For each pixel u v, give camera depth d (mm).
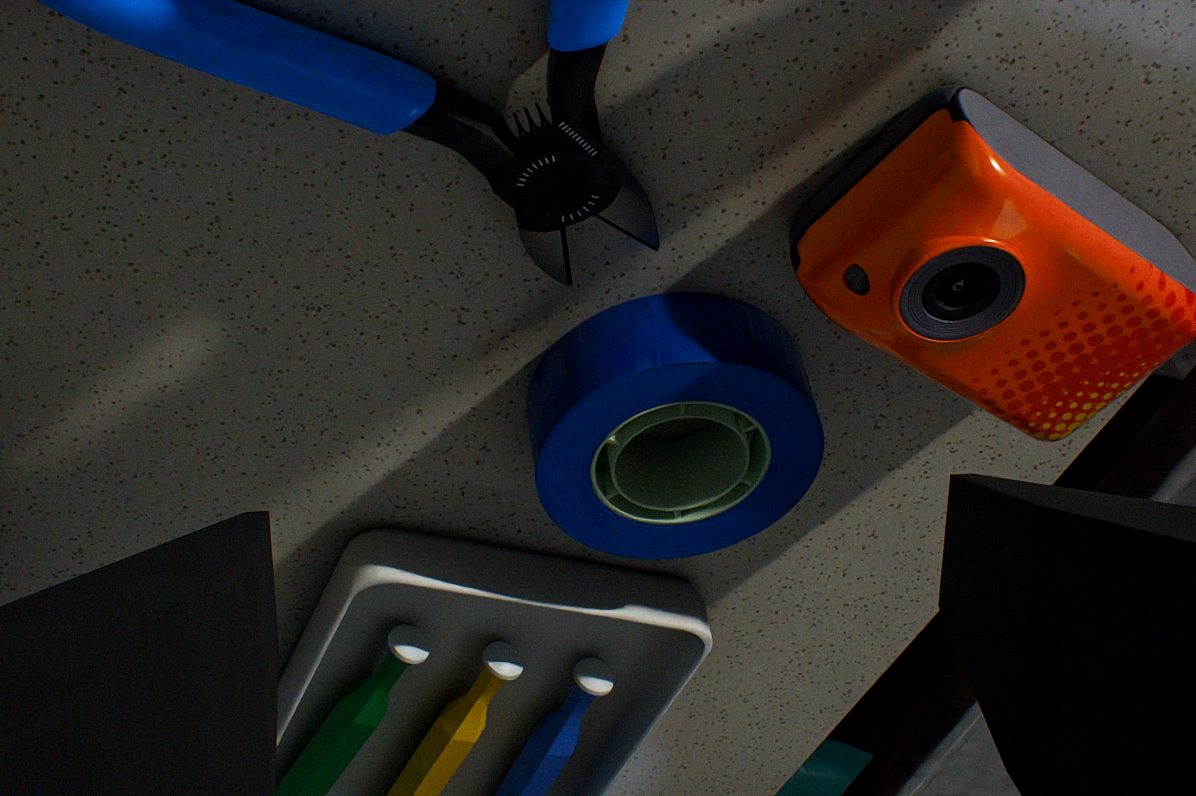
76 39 298
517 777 446
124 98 308
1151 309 338
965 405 390
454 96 311
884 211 323
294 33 295
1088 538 101
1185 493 667
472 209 335
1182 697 93
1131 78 334
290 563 397
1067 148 343
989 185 313
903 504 411
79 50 300
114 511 378
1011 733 112
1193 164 350
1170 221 360
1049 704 107
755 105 326
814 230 337
